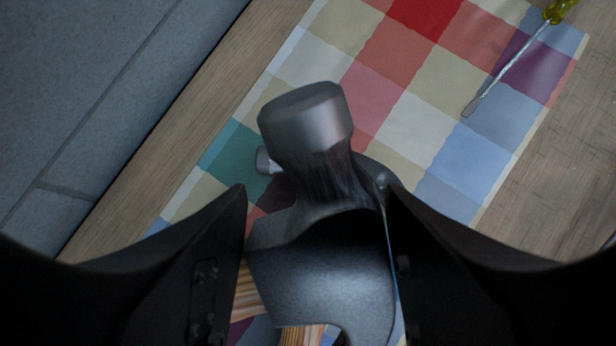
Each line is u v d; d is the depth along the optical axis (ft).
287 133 0.402
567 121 1.537
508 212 1.480
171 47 1.408
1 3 0.835
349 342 0.496
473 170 1.509
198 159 1.549
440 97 1.565
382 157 1.528
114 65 1.218
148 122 1.546
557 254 1.447
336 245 0.446
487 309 0.232
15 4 0.861
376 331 0.488
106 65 1.190
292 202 1.505
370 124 1.553
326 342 1.411
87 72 1.142
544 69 1.574
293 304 0.478
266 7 1.660
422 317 0.365
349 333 0.490
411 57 1.599
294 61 1.609
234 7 1.614
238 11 1.657
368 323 0.483
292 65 1.606
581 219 1.468
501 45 1.598
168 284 0.264
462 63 1.588
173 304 0.274
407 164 1.520
